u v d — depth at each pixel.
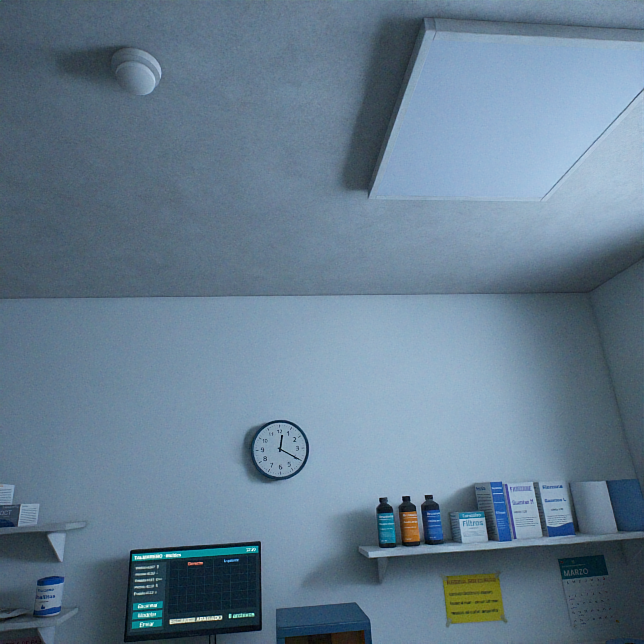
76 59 1.050
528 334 2.418
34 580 1.852
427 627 1.933
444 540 2.046
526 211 1.740
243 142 1.324
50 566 1.873
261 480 2.057
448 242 1.929
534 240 1.952
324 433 2.151
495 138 1.309
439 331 2.374
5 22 0.962
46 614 1.693
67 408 2.076
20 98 1.142
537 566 2.053
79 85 1.116
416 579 1.989
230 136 1.299
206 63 1.078
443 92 1.146
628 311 2.261
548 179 1.500
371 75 1.133
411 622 1.934
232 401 2.157
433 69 1.082
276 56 1.070
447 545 1.866
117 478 2.003
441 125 1.251
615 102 1.207
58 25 0.974
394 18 0.999
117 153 1.338
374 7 0.974
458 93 1.152
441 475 2.141
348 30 1.020
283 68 1.102
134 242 1.798
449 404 2.254
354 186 1.542
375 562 1.994
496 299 2.467
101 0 0.931
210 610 1.795
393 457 2.146
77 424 2.058
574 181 1.581
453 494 2.118
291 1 0.953
